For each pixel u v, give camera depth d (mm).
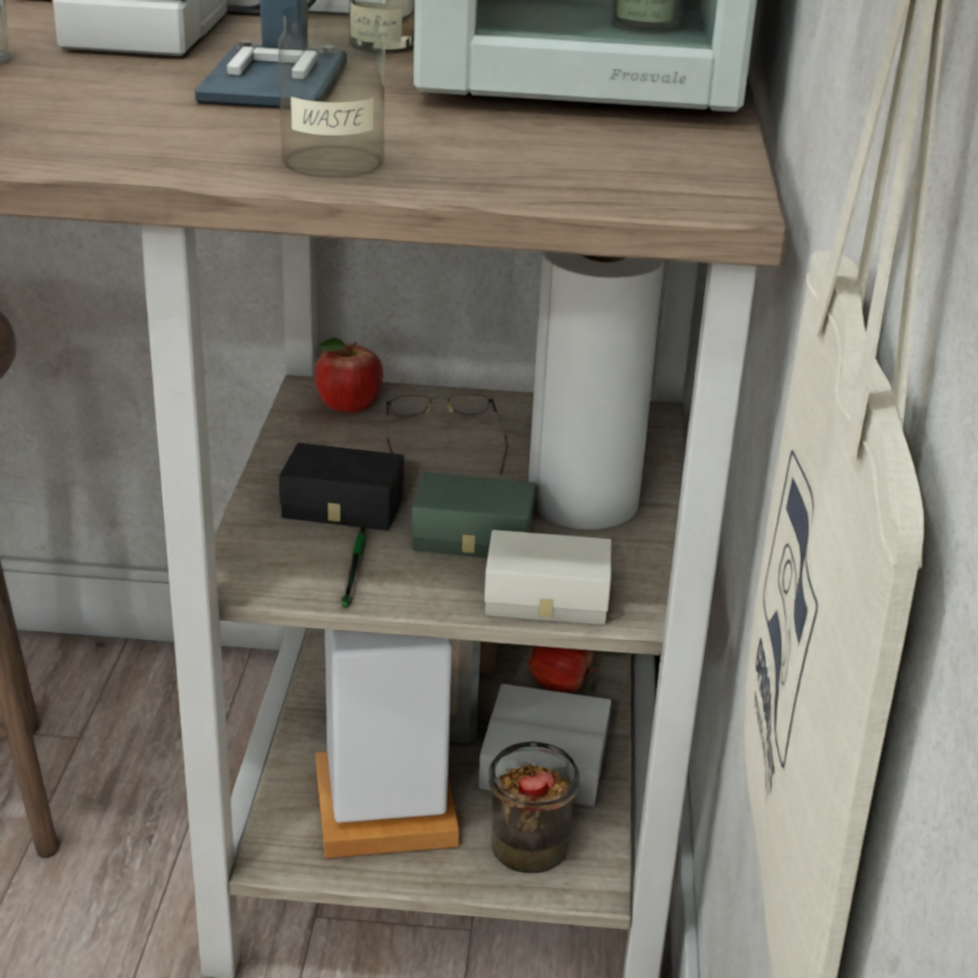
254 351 1921
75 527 2078
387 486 1525
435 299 1866
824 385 861
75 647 2128
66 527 2079
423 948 1683
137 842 1805
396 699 1510
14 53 1448
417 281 1856
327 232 1154
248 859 1583
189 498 1321
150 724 1992
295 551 1510
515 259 1832
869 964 769
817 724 771
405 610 1431
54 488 2048
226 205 1150
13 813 1839
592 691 1850
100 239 1859
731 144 1296
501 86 1331
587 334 1456
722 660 1524
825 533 779
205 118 1298
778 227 1128
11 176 1154
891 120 773
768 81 1496
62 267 1882
